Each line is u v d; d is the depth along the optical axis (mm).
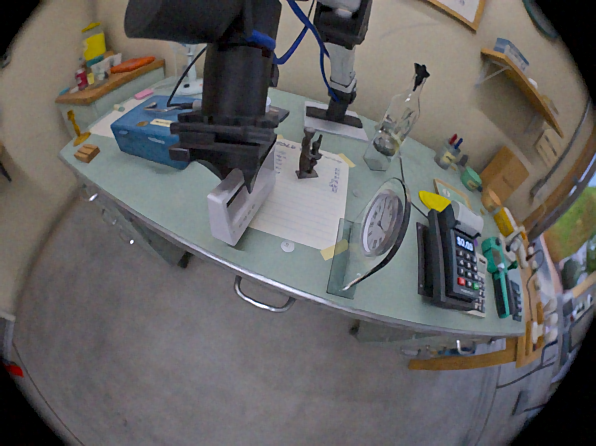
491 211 490
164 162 371
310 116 575
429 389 644
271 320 883
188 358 689
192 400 556
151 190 336
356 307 267
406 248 345
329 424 558
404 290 291
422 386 665
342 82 424
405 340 451
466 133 541
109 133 434
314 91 693
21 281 411
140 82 663
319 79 647
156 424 396
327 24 237
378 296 281
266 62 121
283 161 437
